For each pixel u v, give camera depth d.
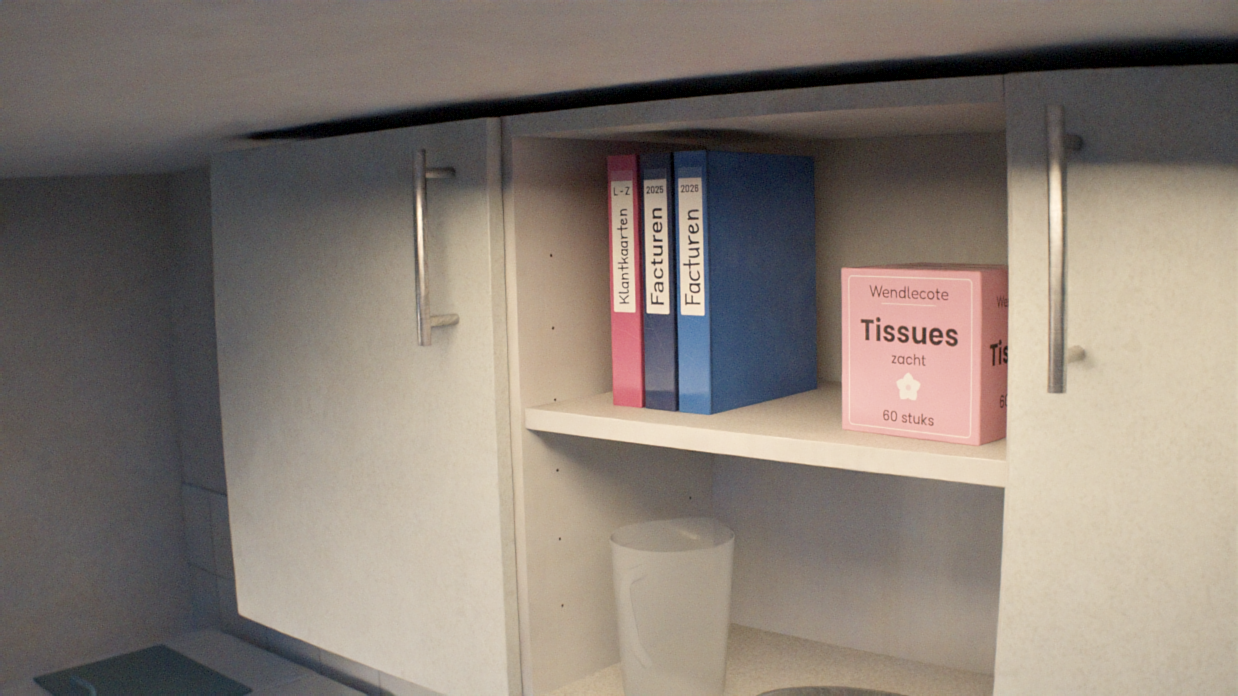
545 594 1.088
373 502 1.169
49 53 0.606
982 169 1.051
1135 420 0.689
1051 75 0.703
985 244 1.056
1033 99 0.712
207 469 2.005
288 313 1.233
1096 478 0.709
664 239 1.007
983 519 1.081
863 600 1.172
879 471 0.836
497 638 1.073
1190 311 0.661
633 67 0.834
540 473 1.076
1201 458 0.663
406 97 0.984
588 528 1.129
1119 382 0.694
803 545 1.212
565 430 1.026
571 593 1.115
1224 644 0.658
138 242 1.976
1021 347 0.735
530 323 1.058
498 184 1.034
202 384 1.987
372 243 1.132
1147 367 0.682
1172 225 0.663
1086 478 0.713
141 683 1.671
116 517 1.962
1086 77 0.688
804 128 1.003
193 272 1.974
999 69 0.839
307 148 1.188
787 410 1.007
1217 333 0.651
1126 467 0.695
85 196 1.891
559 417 1.029
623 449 1.163
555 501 1.093
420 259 1.025
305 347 1.219
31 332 1.827
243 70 0.751
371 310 1.142
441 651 1.126
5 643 1.794
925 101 0.782
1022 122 0.719
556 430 1.033
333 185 1.164
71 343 1.886
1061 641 0.730
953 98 0.768
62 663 1.878
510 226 1.040
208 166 1.873
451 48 0.709
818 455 0.868
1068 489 0.721
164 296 2.022
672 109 0.917
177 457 2.055
